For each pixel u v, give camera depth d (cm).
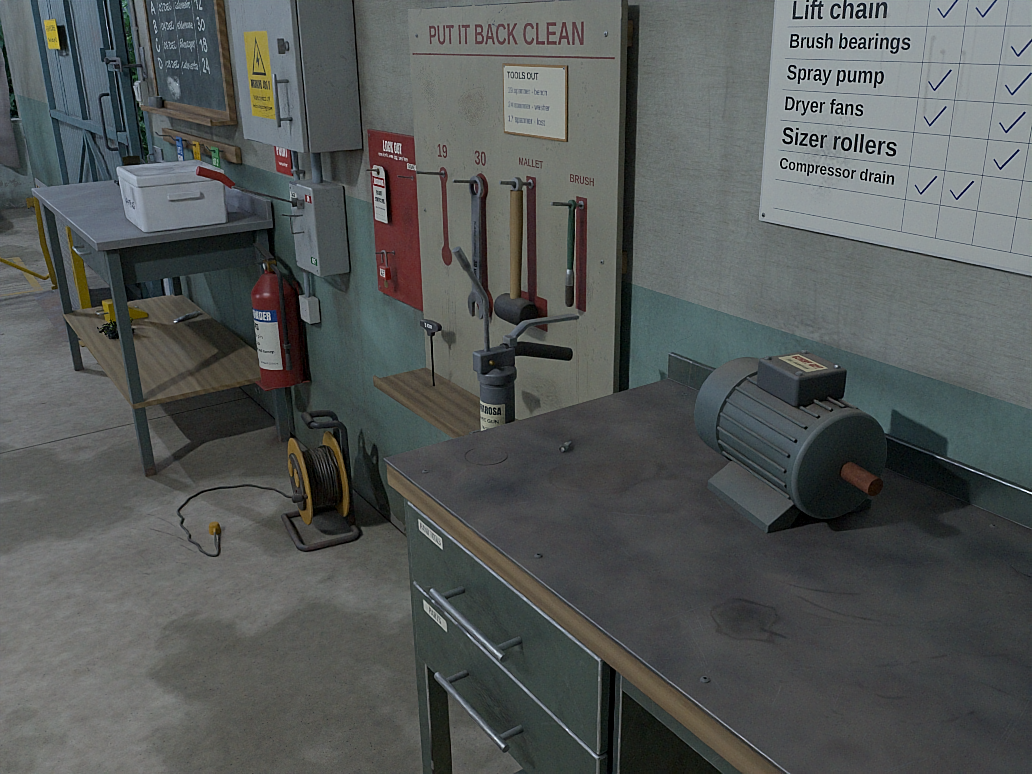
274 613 257.5
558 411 157.5
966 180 116.6
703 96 151.7
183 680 230.9
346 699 223.8
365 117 256.9
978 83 112.6
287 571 277.6
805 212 138.6
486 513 124.7
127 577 275.5
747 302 153.5
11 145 859.3
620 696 104.2
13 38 803.2
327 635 247.8
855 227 131.9
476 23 194.7
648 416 154.9
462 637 132.2
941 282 123.5
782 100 137.7
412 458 141.0
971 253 118.2
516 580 114.8
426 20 211.2
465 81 203.1
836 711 87.4
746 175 147.7
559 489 130.9
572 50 170.6
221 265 335.4
